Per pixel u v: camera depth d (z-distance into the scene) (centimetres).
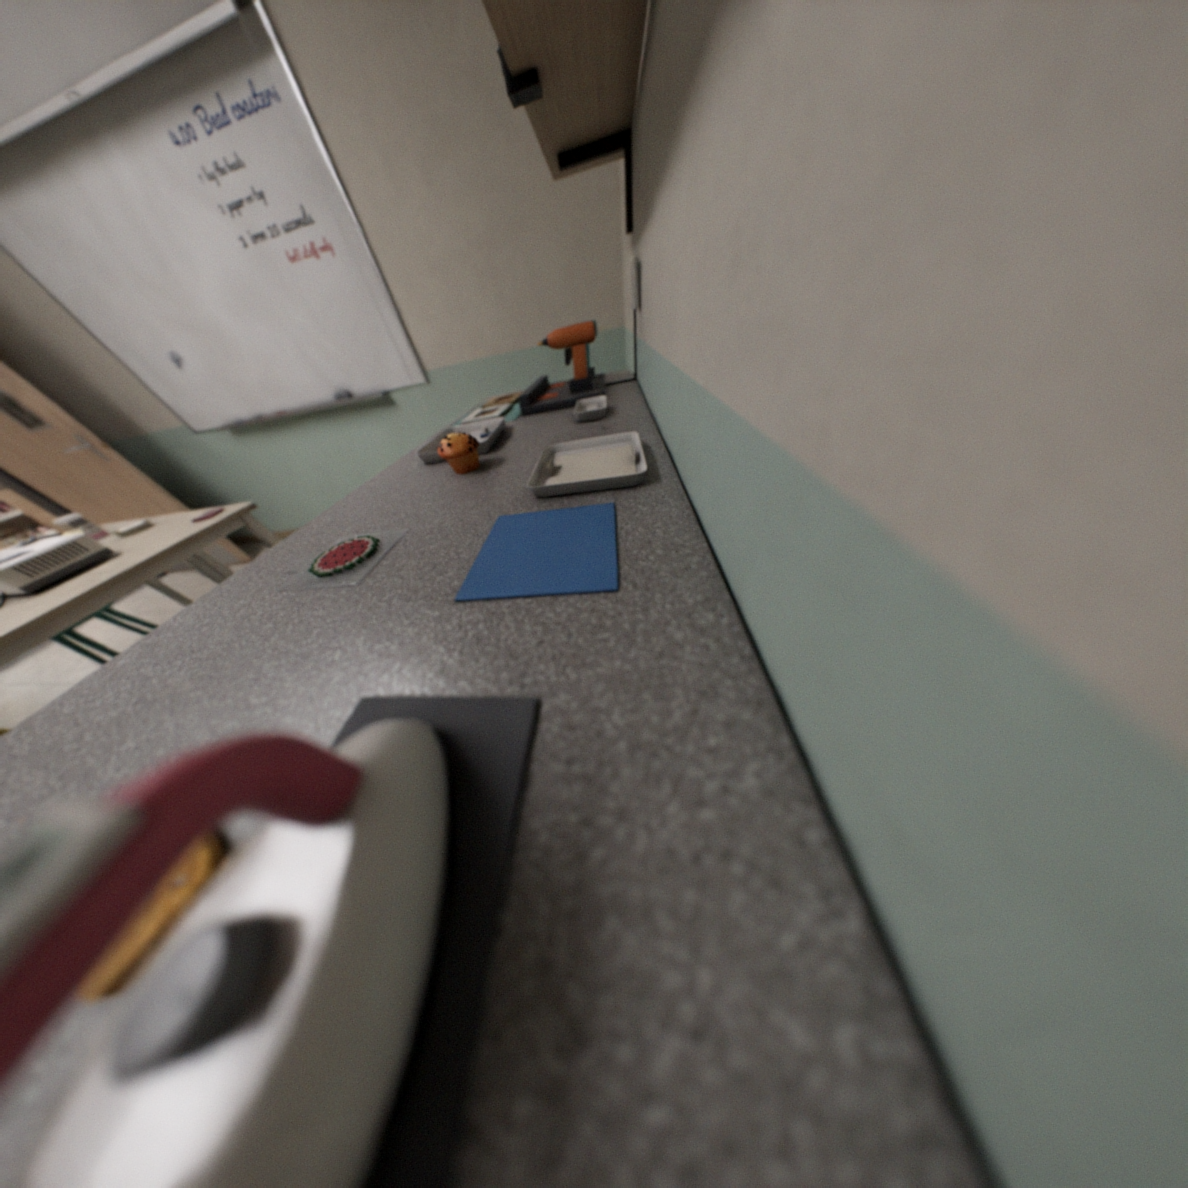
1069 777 5.4
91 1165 6.3
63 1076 10.0
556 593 23.5
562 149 61.7
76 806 6.2
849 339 9.8
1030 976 6.1
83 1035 10.7
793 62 11.6
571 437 55.3
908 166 7.6
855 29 8.8
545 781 14.1
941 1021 8.1
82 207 134.0
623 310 145.0
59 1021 5.4
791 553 13.8
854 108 9.0
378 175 121.9
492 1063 8.8
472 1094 8.5
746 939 9.7
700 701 15.6
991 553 6.3
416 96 108.2
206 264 144.6
